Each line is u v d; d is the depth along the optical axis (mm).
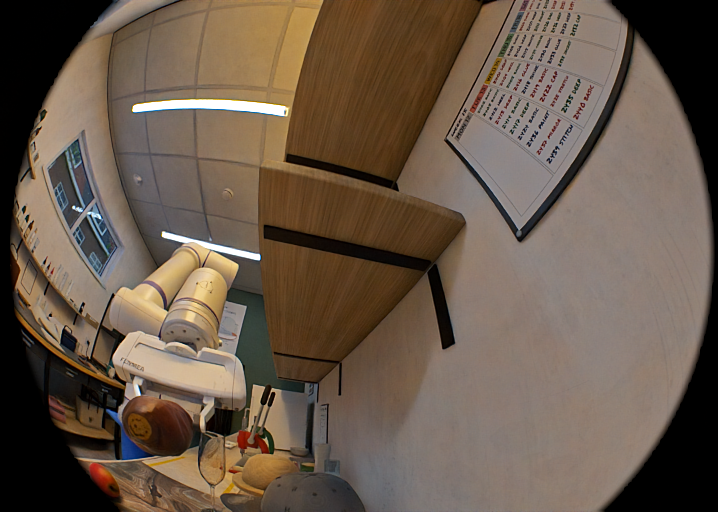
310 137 509
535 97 158
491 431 151
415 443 255
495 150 234
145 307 286
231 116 1146
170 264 508
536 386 128
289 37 809
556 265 145
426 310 347
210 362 230
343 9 265
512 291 192
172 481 156
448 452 189
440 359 278
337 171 583
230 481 322
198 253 728
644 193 55
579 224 124
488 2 189
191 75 837
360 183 257
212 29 627
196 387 181
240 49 804
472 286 255
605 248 96
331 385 907
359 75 394
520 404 136
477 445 156
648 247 54
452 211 291
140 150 1133
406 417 306
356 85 413
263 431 799
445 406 233
